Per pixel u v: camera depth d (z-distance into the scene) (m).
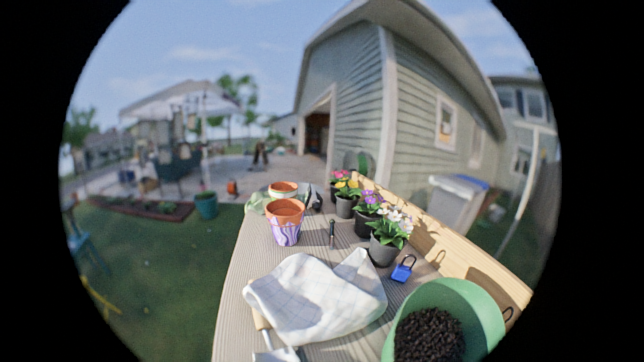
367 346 0.111
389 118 1.185
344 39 1.740
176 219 1.399
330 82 2.633
